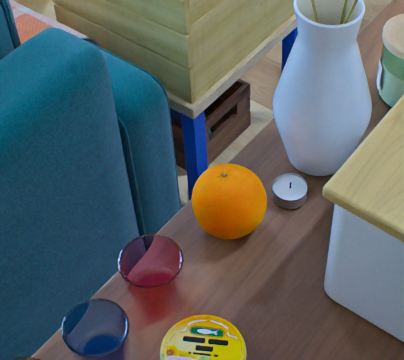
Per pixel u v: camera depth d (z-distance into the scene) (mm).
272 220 827
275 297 766
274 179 863
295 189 835
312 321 746
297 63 760
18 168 1047
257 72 2126
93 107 1124
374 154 662
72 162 1139
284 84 789
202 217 781
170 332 695
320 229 816
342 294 737
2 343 1211
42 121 1047
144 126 1248
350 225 656
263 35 1507
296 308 757
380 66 903
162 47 1359
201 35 1329
